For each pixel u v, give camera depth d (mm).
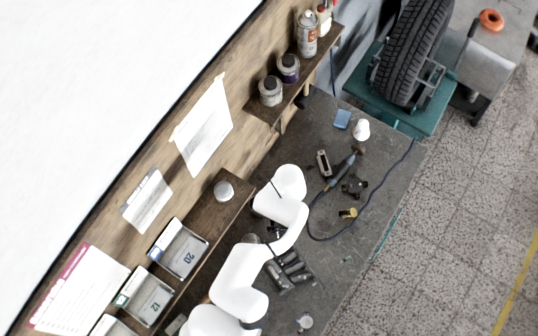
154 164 1196
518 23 2457
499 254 2668
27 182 825
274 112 1514
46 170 863
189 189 1485
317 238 1872
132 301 1450
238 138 1643
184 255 1493
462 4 2517
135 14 874
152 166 1188
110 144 1027
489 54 2417
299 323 1710
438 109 2370
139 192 1194
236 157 1724
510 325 2476
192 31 1091
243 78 1419
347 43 2429
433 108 2373
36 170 835
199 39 1139
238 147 1689
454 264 2663
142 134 1130
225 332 1158
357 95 2421
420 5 1862
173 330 1717
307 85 1893
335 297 1780
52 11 679
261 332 1735
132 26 886
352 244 1865
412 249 2718
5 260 856
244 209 1945
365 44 2828
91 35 795
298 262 1795
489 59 2448
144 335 1406
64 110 831
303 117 2111
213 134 1431
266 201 1215
